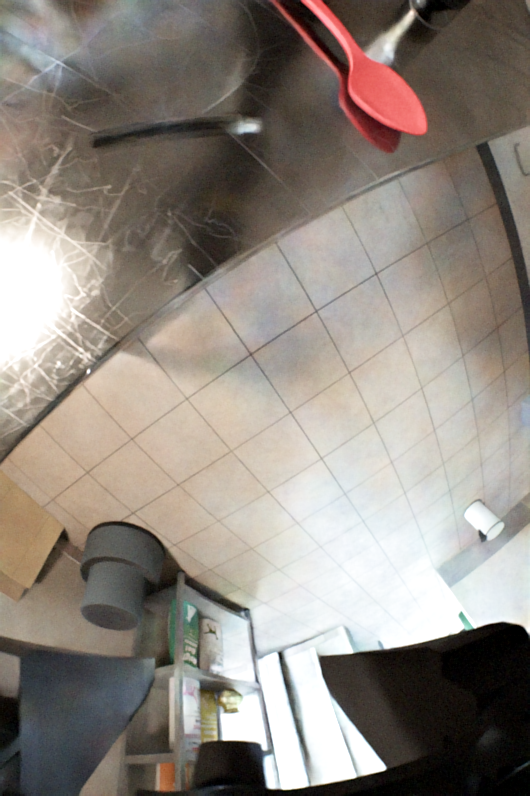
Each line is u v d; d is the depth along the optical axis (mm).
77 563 1202
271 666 2032
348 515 1488
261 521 1381
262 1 67
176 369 1023
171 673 918
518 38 78
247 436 1180
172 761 566
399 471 1436
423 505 1610
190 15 66
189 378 1045
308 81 88
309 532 1481
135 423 1070
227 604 1647
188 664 1080
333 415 1219
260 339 1040
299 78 87
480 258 1064
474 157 868
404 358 1180
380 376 1191
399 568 1877
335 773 1079
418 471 1472
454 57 85
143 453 1124
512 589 1485
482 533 1576
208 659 1244
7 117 69
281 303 1003
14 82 62
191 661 1101
